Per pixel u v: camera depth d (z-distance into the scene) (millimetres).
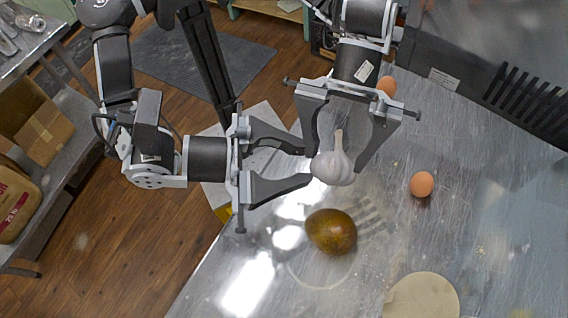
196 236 1478
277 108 1785
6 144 1903
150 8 485
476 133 599
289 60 1957
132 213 1556
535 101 604
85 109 1567
